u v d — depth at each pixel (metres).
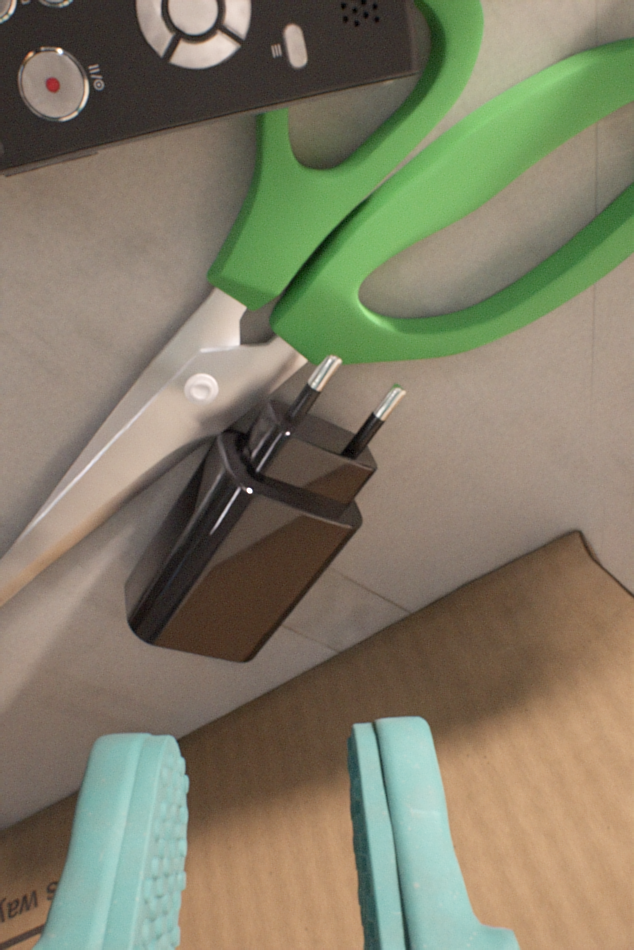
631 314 0.183
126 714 0.237
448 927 0.075
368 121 0.140
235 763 0.231
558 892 0.162
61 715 0.230
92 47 0.107
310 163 0.143
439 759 0.198
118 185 0.137
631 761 0.172
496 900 0.167
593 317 0.181
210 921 0.199
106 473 0.169
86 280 0.147
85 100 0.111
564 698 0.192
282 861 0.201
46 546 0.178
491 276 0.168
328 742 0.219
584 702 0.188
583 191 0.159
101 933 0.075
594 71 0.134
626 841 0.161
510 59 0.139
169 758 0.102
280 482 0.164
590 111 0.138
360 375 0.176
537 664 0.202
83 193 0.137
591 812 0.169
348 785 0.206
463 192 0.142
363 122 0.140
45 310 0.149
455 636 0.221
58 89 0.109
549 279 0.160
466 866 0.176
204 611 0.176
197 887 0.208
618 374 0.195
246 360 0.161
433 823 0.087
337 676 0.234
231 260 0.142
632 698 0.182
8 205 0.135
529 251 0.166
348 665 0.235
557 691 0.194
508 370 0.185
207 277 0.149
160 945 0.088
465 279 0.167
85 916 0.077
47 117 0.111
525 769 0.184
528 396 0.192
